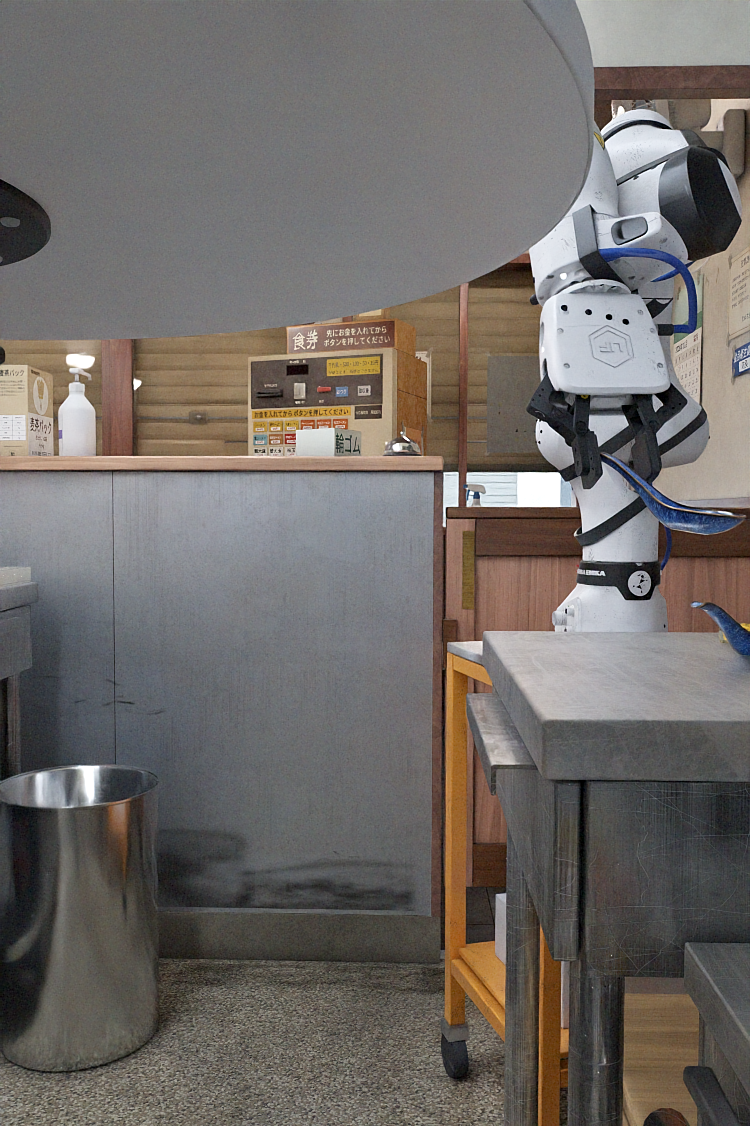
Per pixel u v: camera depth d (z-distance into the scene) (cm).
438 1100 159.2
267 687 206.6
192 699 207.2
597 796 64.5
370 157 42.2
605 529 145.3
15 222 49.1
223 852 208.6
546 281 88.3
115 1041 169.7
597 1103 67.4
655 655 93.8
